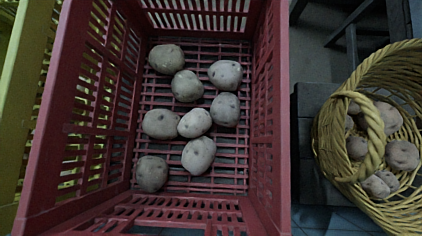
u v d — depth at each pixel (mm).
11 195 190
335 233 338
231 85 334
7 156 186
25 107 201
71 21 201
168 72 349
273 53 217
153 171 302
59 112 192
